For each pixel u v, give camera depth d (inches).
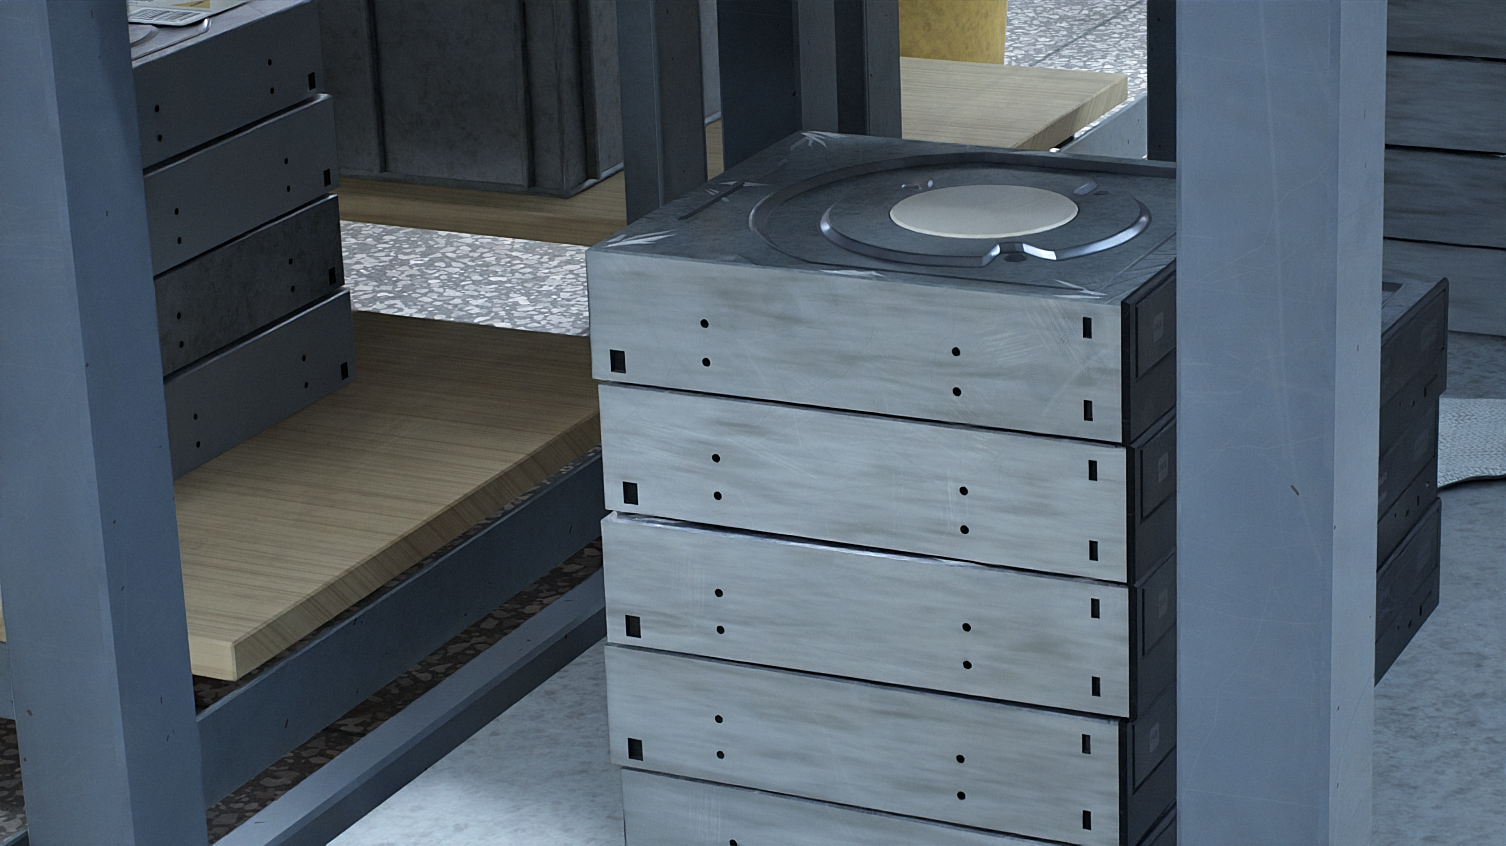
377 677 53.57
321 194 59.79
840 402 40.86
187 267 56.58
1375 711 48.67
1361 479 35.12
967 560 41.03
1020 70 80.05
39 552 41.84
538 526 57.45
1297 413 34.16
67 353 40.71
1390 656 49.90
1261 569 34.84
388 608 53.63
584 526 58.84
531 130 71.26
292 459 57.52
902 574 41.27
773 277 40.73
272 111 58.35
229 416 57.88
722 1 62.61
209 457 57.51
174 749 43.23
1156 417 40.04
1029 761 41.32
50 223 40.23
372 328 63.92
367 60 72.15
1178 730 35.87
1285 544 34.64
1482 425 58.24
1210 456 34.71
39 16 39.41
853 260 41.14
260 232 58.27
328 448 57.95
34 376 41.04
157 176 55.52
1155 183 43.71
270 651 51.22
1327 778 35.30
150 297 41.74
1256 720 35.38
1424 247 63.72
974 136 74.81
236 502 55.74
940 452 40.56
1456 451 57.15
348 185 73.10
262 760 51.04
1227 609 35.14
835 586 41.71
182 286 56.52
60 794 42.90
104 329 41.02
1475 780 46.50
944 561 41.03
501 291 90.30
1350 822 36.16
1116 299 39.06
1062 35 114.10
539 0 70.24
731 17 62.63
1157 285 39.58
